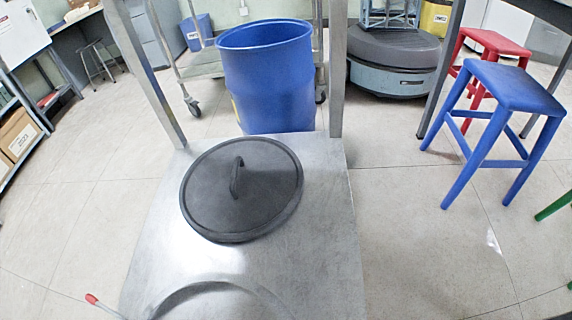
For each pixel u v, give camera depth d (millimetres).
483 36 751
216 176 586
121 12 382
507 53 676
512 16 1264
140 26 1523
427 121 911
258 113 757
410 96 1137
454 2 547
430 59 994
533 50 1519
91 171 1092
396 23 1198
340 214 503
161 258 468
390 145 987
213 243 485
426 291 592
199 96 1435
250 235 466
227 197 540
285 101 728
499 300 520
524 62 708
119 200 933
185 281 404
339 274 420
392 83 1089
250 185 556
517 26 1314
